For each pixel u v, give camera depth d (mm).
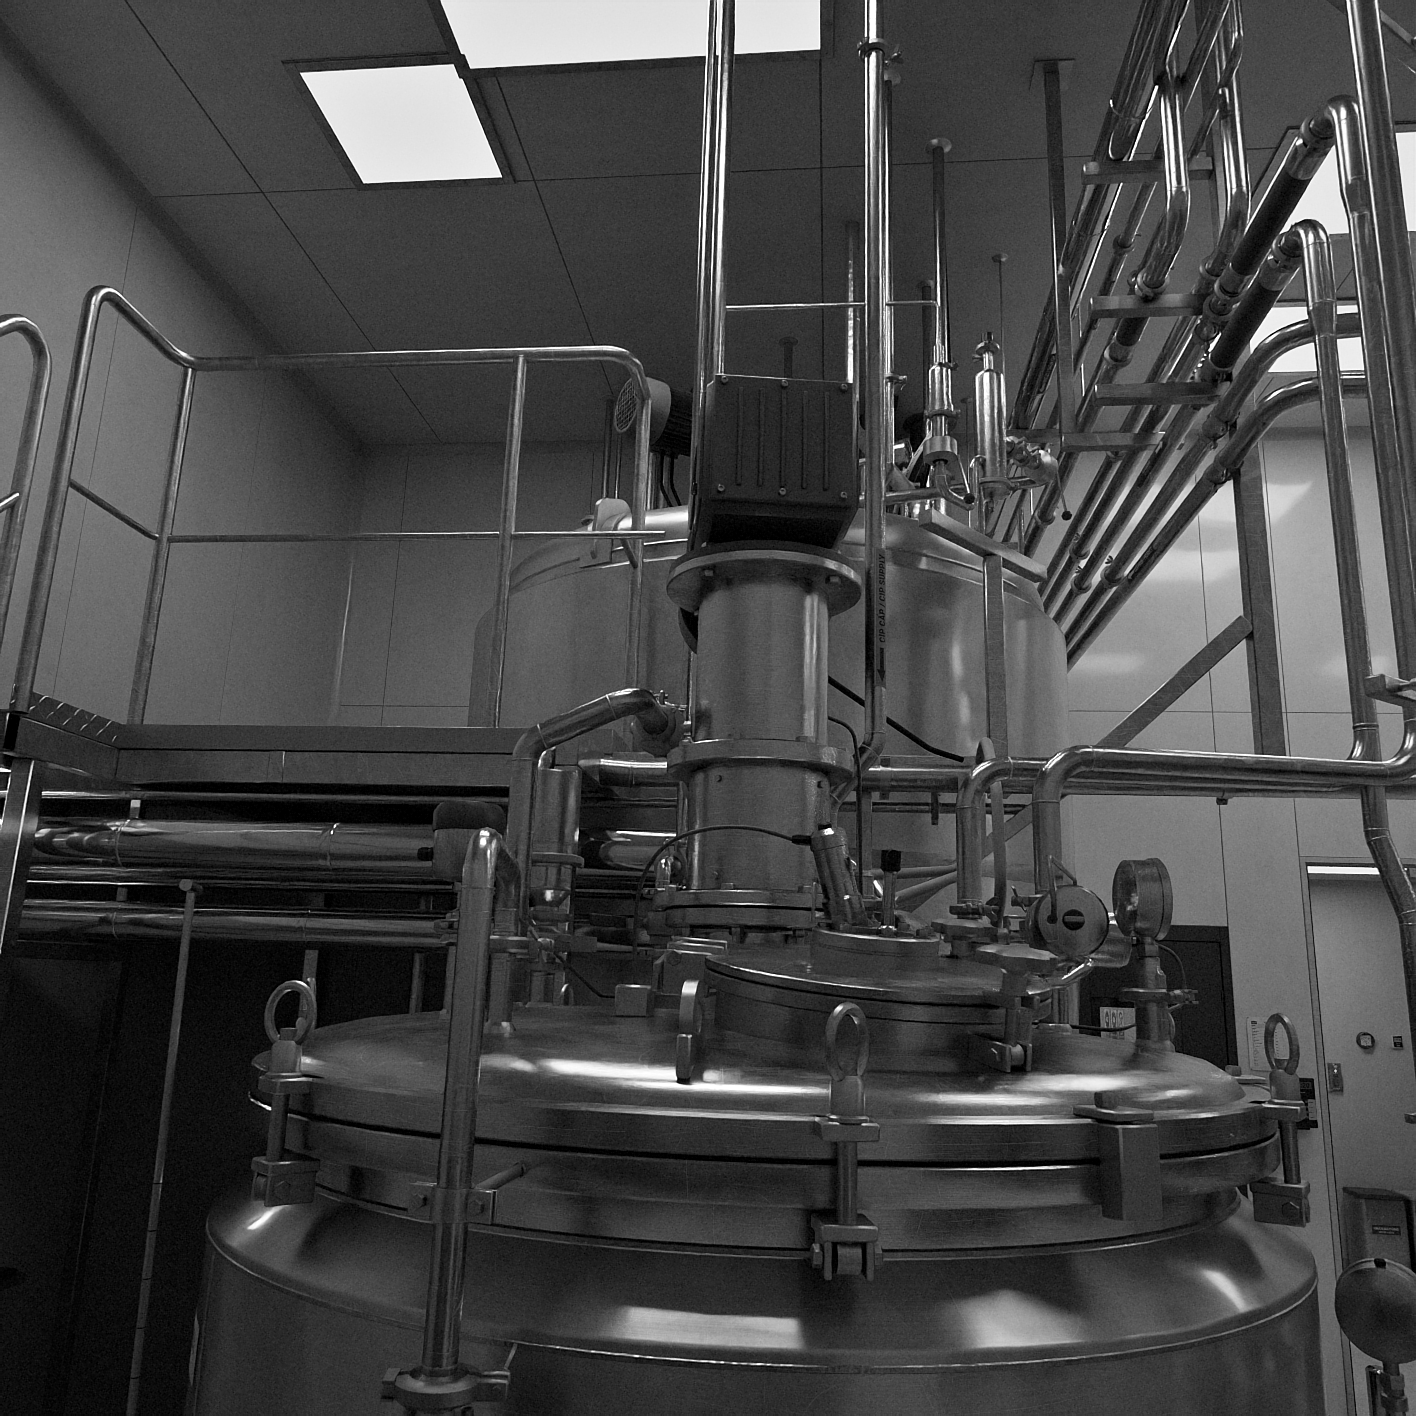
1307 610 5545
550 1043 1068
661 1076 971
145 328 2858
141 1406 4350
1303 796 2424
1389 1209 7844
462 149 3974
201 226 4450
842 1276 907
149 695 4366
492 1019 1147
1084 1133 954
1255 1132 1111
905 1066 1008
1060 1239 979
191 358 3017
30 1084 3731
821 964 1146
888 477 3304
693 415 2627
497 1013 1147
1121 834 5387
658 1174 902
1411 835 5251
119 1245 4207
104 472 4086
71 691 3918
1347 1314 1245
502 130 3890
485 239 4471
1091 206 3069
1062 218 3430
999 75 3586
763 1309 876
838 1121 877
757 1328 860
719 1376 841
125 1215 4242
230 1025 4975
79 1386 3988
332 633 5962
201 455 4713
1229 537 5671
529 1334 872
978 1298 904
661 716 1690
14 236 3629
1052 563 4627
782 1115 911
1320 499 5668
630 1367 849
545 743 1576
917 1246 937
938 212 3820
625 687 2929
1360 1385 5757
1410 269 1408
